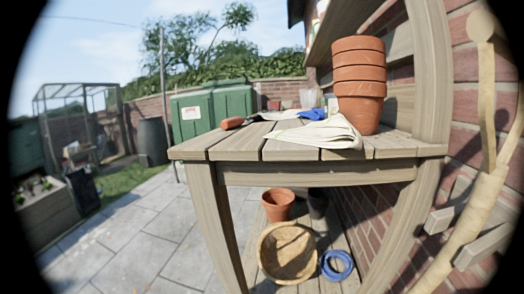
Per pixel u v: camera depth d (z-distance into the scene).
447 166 0.219
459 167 0.187
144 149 2.414
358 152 0.228
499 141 0.099
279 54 3.733
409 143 0.227
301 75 3.582
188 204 1.498
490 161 0.067
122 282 0.562
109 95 4.361
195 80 3.984
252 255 0.703
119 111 2.964
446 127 0.200
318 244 0.743
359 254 0.607
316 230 0.847
